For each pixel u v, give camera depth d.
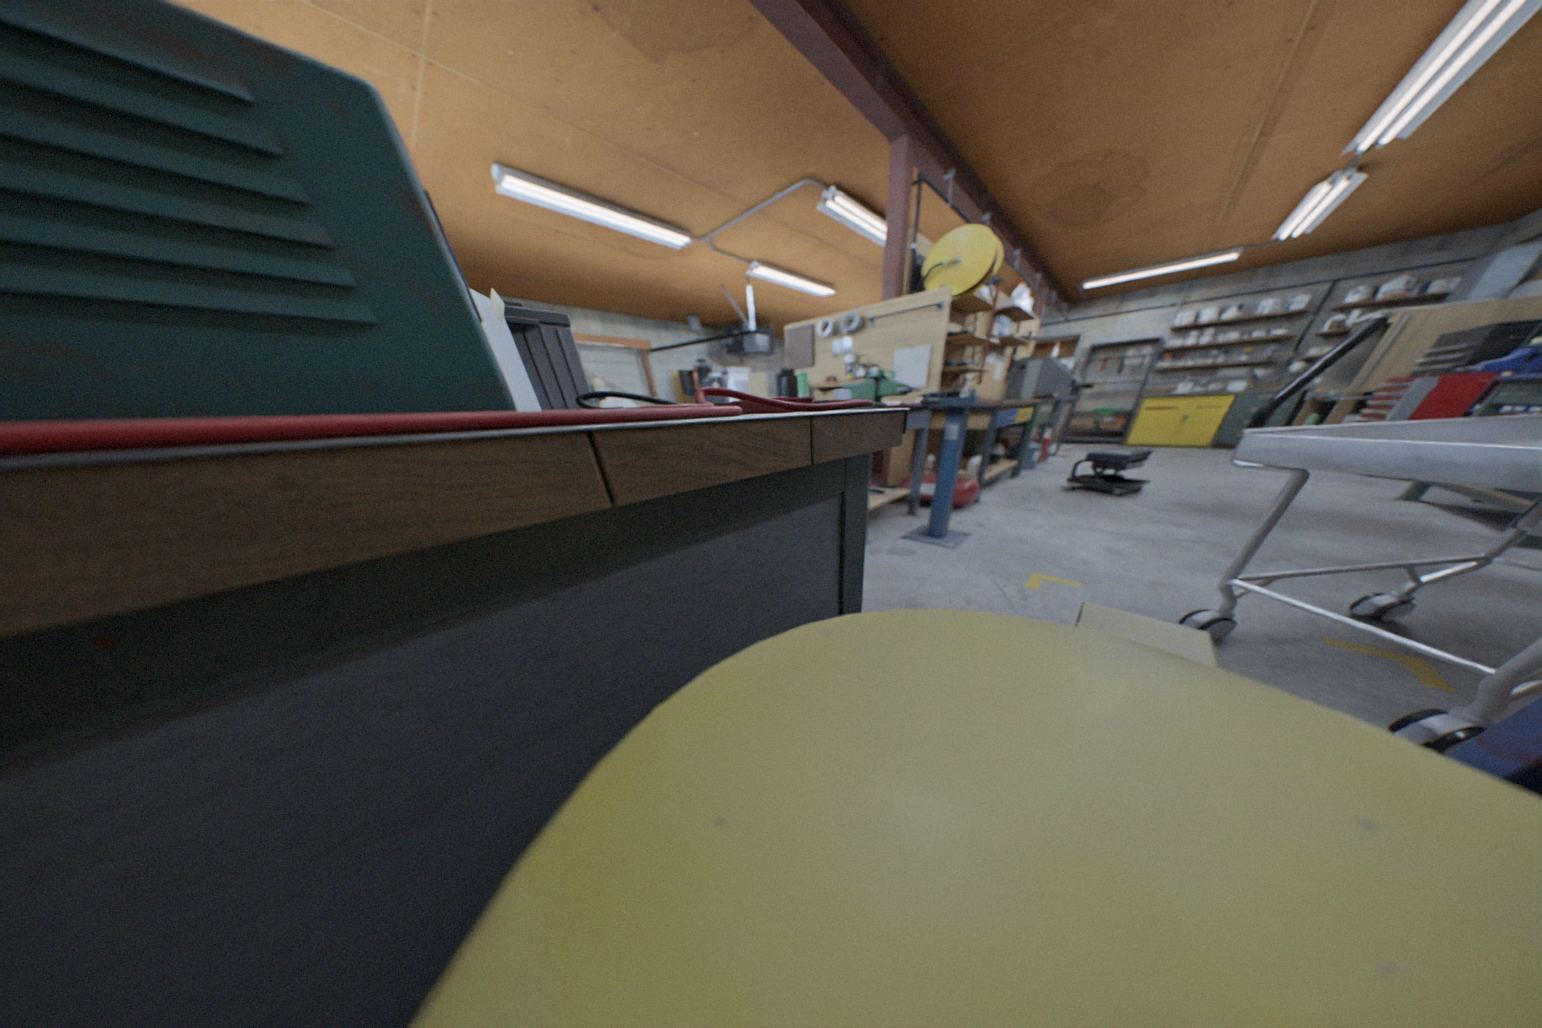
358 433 0.114
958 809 0.087
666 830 0.086
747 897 0.074
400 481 0.117
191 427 0.092
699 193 2.247
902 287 1.979
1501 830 0.080
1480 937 0.064
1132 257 3.601
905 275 1.961
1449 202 2.765
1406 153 2.152
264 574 0.103
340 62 1.348
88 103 0.100
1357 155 2.151
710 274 3.575
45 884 0.105
